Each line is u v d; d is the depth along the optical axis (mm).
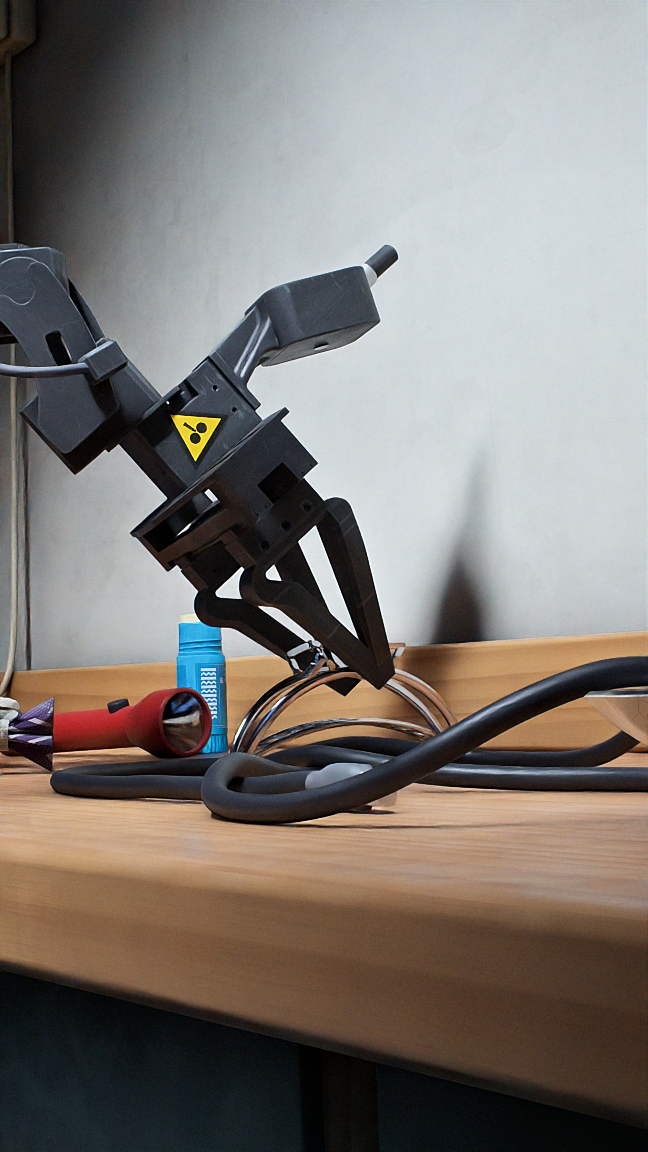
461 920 264
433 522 870
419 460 880
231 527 696
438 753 377
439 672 834
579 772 486
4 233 1265
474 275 847
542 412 807
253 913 309
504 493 828
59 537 1192
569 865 295
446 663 830
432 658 838
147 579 1096
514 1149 310
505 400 828
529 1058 251
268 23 992
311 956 295
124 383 721
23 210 1240
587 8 786
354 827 392
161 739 856
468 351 850
